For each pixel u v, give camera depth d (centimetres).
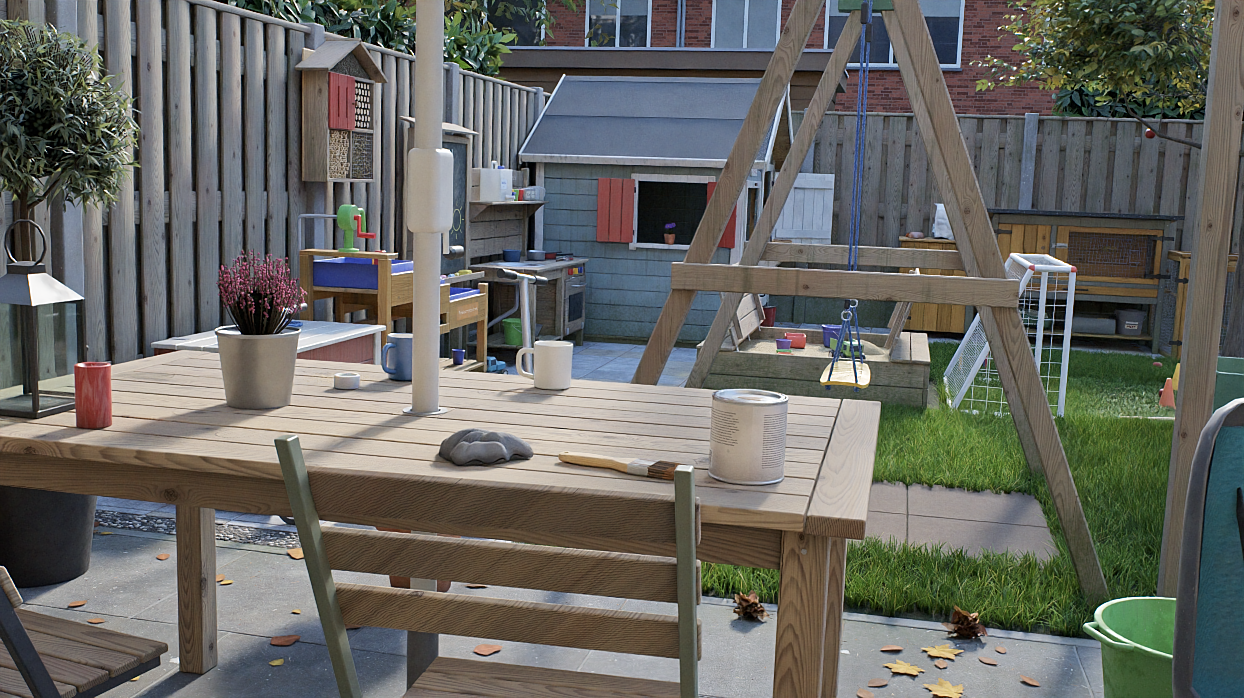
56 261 392.5
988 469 487.9
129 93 422.9
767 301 1012.0
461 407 217.5
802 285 343.7
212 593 273.4
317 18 698.6
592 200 845.9
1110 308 970.8
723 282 349.0
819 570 159.0
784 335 758.3
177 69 449.6
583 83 920.7
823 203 1001.4
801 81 1186.3
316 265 521.6
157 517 391.9
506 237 804.0
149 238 439.9
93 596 318.8
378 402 219.3
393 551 133.9
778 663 162.1
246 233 506.7
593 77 926.8
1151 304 951.8
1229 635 192.8
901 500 446.2
